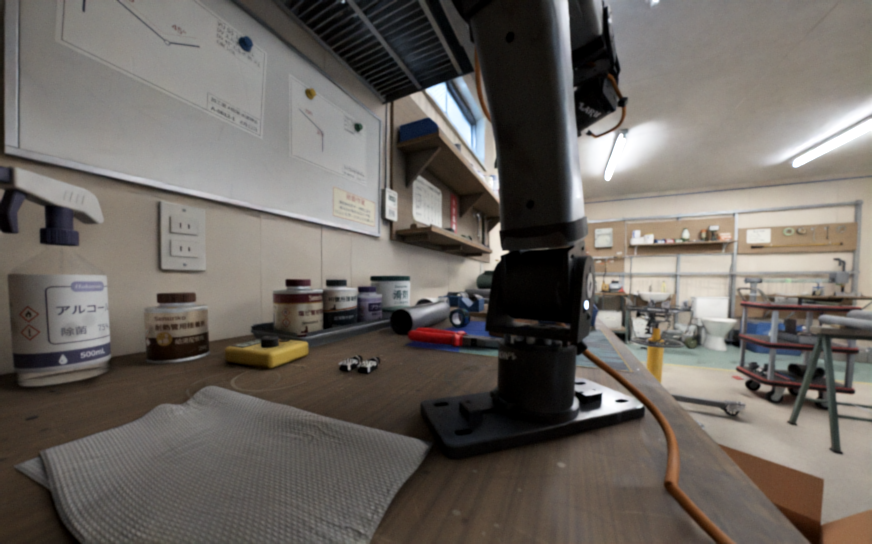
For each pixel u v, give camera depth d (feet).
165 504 0.417
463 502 0.451
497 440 0.592
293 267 2.226
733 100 6.595
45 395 0.810
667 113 7.301
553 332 0.676
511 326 0.776
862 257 10.396
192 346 1.253
